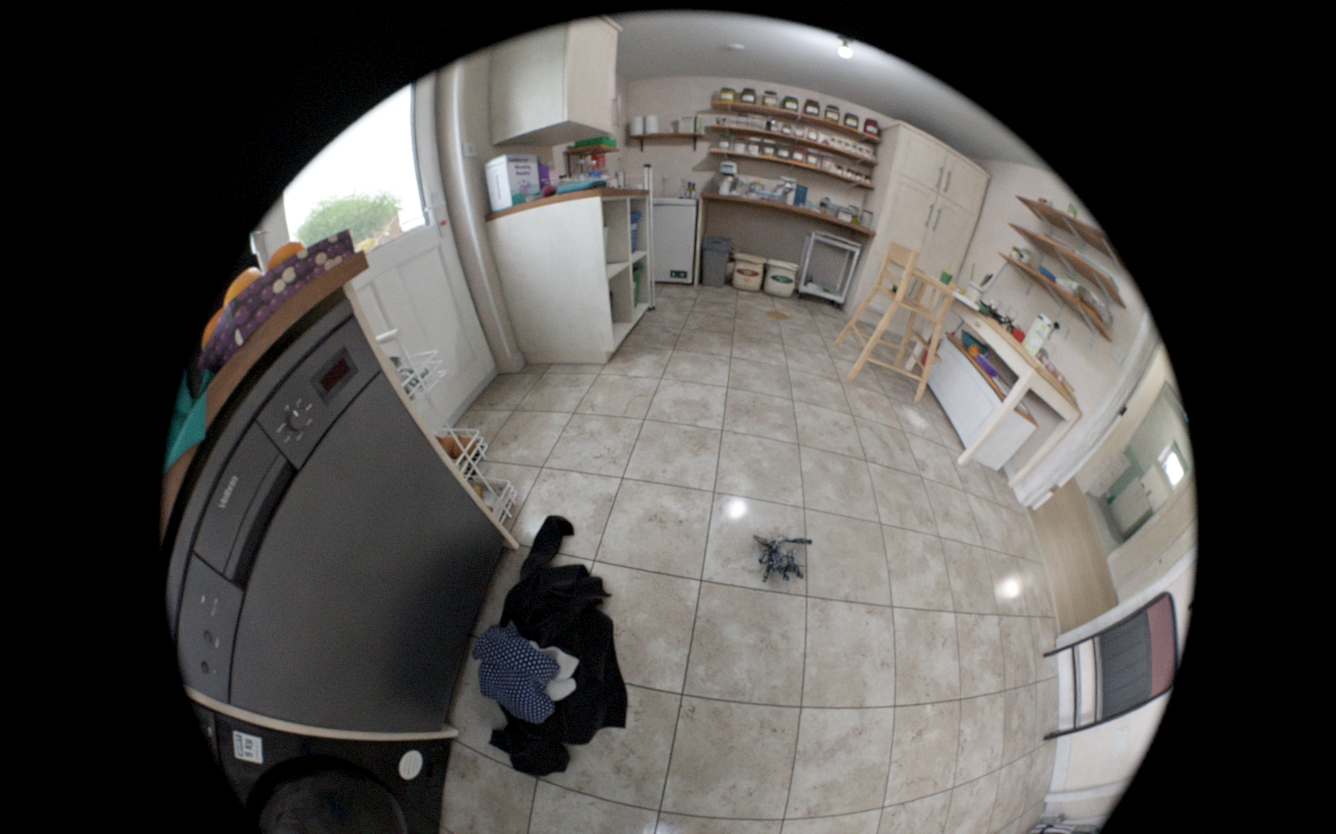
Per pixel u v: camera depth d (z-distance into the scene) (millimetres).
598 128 579
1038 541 1000
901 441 1273
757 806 567
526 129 407
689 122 1025
